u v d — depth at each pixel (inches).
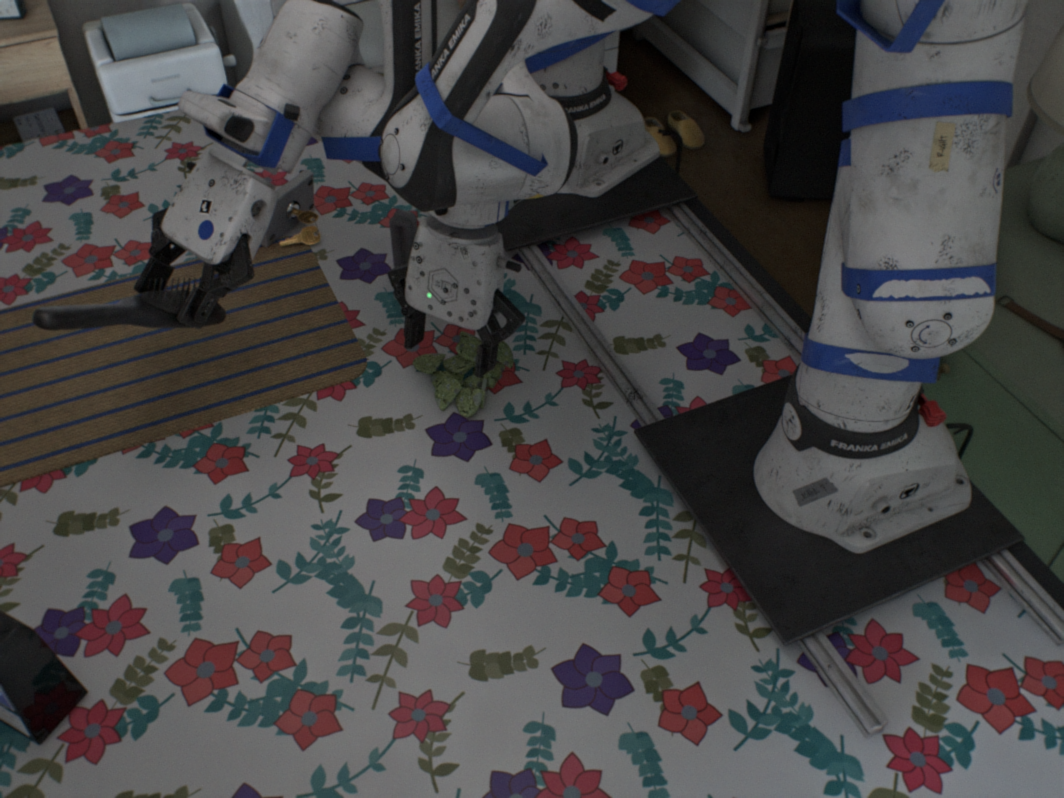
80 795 35.28
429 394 48.22
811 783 35.90
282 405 47.62
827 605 39.56
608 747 36.69
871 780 36.00
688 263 54.95
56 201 57.88
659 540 42.78
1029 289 56.24
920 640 39.77
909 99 28.48
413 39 41.12
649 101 127.83
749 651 39.35
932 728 37.34
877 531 41.49
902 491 41.33
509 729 37.09
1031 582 40.67
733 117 123.32
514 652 39.18
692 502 42.83
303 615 40.15
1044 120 53.85
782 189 112.06
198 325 42.68
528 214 55.95
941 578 41.70
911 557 41.11
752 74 118.53
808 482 40.74
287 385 48.29
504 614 40.30
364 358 49.57
